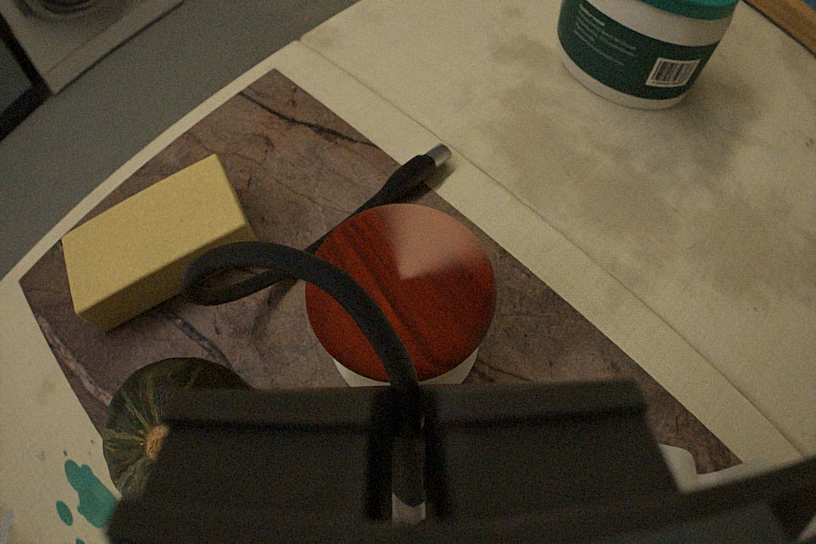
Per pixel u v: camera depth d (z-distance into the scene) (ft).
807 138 0.995
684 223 0.889
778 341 0.788
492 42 1.084
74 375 0.766
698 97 1.029
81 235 0.767
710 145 0.970
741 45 1.127
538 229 0.884
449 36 1.092
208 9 5.404
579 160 0.946
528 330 0.799
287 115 0.985
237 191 0.912
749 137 0.985
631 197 0.912
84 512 0.676
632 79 0.923
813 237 0.878
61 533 0.658
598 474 0.164
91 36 4.768
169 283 0.786
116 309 0.761
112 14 4.789
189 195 0.793
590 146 0.961
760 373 0.765
